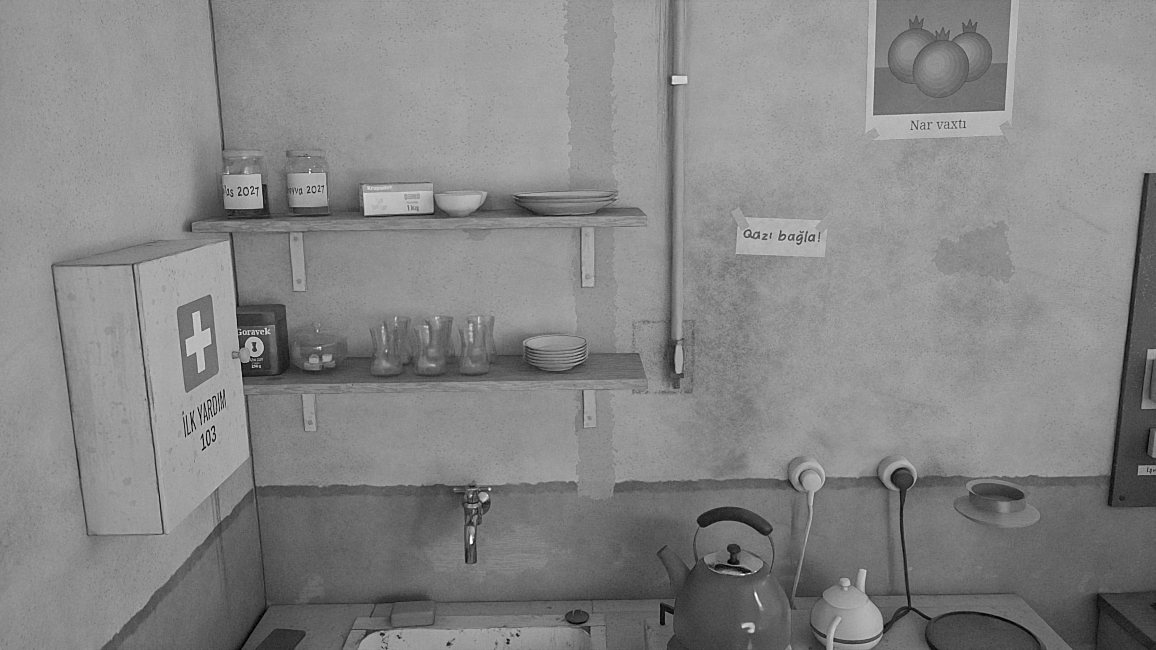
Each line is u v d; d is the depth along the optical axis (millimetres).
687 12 1608
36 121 1079
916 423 1766
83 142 1182
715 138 1653
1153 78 1634
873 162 1663
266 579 1827
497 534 1810
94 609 1191
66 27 1146
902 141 1655
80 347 1125
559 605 1815
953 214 1683
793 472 1749
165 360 1173
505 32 1614
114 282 1108
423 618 1727
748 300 1715
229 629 1648
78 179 1168
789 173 1666
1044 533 1814
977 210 1682
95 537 1197
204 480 1290
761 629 1420
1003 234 1691
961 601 1808
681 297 1683
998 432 1770
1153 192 1662
